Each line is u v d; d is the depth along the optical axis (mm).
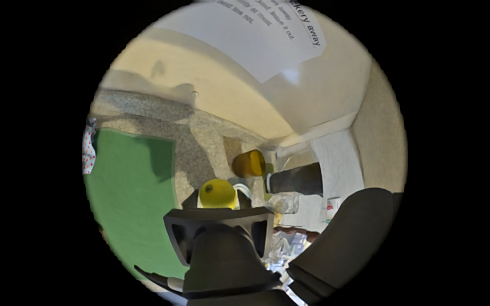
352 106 142
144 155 124
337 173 311
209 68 100
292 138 412
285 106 206
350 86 85
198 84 126
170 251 94
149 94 98
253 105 203
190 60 76
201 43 54
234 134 297
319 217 329
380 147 72
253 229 82
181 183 177
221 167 269
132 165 98
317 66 82
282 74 118
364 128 145
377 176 90
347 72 58
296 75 115
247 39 57
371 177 129
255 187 356
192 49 59
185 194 177
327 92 134
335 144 330
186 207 81
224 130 266
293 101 186
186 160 199
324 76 97
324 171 363
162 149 158
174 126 188
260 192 371
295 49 63
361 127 165
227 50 73
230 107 203
